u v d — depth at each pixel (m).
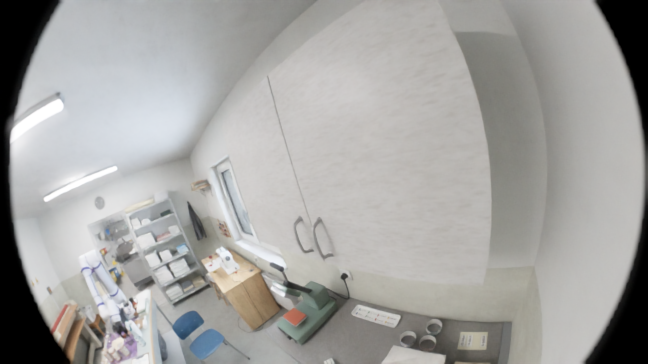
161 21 0.389
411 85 0.295
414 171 0.340
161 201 2.498
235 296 1.733
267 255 1.910
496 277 0.502
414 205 0.358
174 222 2.899
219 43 0.735
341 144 0.432
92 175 1.149
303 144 0.512
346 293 1.150
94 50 0.228
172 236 2.552
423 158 0.322
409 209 0.368
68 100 0.257
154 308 1.278
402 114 0.323
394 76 0.308
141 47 0.438
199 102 1.308
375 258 0.465
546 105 0.263
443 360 0.395
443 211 0.321
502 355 0.307
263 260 1.972
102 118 0.633
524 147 0.375
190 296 2.596
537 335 0.165
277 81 0.507
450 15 0.388
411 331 0.675
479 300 0.561
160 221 2.681
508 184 0.437
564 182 0.222
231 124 0.776
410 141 0.329
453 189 0.298
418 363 0.432
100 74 0.360
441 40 0.231
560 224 0.233
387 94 0.329
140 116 0.966
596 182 0.089
